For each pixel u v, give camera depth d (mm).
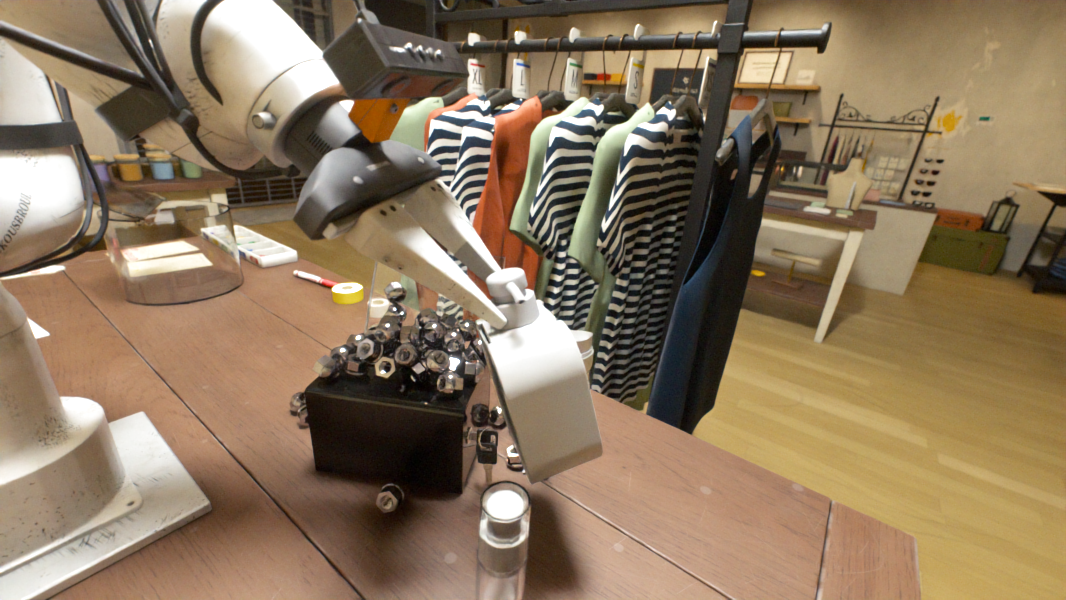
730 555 407
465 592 359
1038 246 4585
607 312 815
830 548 422
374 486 451
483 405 506
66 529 360
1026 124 4413
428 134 924
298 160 291
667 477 492
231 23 259
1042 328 3220
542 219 775
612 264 770
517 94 1002
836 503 475
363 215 263
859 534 440
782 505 467
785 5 5298
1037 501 1608
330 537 395
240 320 759
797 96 5463
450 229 340
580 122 786
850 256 2495
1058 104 4259
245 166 326
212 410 540
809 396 2148
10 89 349
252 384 594
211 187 2122
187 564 363
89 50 267
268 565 367
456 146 933
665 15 6108
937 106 4755
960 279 4270
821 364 2461
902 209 3544
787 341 2704
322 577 361
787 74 5403
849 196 2666
